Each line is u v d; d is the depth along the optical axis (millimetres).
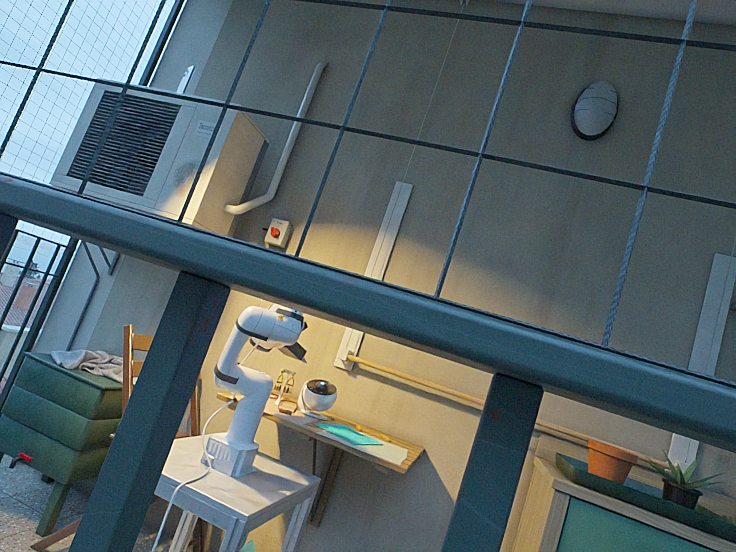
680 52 138
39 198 150
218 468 1228
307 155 2174
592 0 1965
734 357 1620
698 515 1197
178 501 1071
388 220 2001
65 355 1892
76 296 2293
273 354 1998
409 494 1757
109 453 145
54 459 1691
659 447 1611
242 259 129
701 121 1816
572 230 1834
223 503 1042
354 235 2034
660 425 119
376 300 118
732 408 96
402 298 117
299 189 2144
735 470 1549
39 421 1734
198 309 149
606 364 103
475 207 1942
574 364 105
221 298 158
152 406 145
